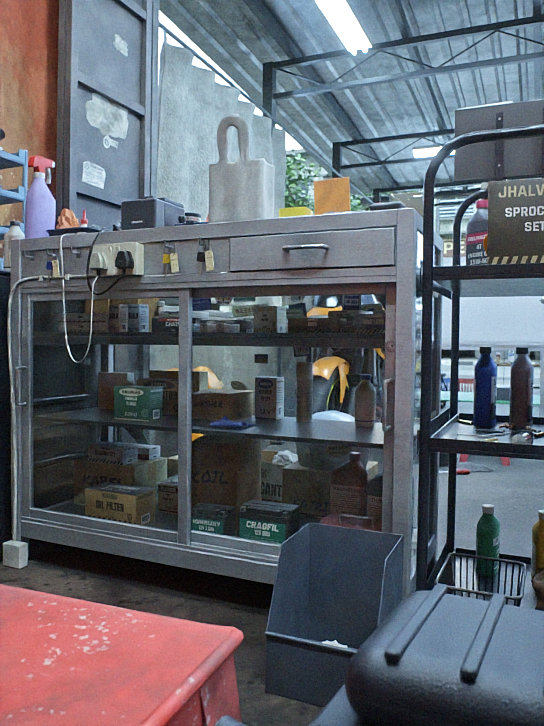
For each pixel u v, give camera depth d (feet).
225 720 1.545
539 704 1.302
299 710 3.725
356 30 13.824
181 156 12.201
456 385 6.129
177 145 12.074
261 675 4.123
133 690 1.518
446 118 20.460
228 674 1.823
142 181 9.865
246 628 4.810
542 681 1.355
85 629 1.854
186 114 12.299
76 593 5.424
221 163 5.199
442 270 4.488
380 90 18.397
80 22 8.572
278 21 15.025
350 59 16.723
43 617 1.931
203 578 5.825
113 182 9.316
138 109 9.666
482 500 8.819
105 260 5.399
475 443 4.420
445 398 16.657
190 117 12.469
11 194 7.239
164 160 11.943
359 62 16.750
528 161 5.876
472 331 15.772
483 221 5.181
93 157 8.904
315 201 5.717
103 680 1.571
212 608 5.167
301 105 19.864
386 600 3.858
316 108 19.865
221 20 15.028
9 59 8.042
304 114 20.483
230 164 5.153
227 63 17.046
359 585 4.453
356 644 4.471
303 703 3.800
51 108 8.778
